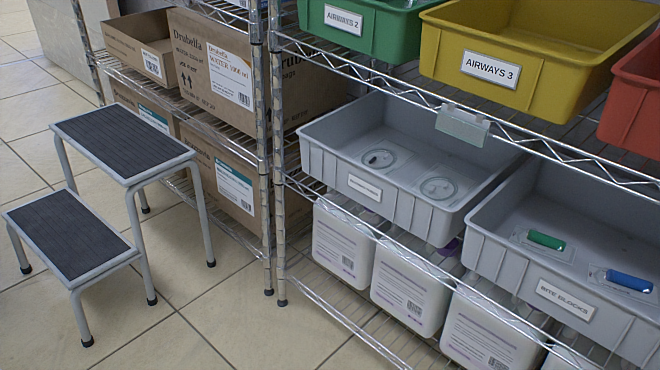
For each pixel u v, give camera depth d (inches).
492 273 34.81
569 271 36.43
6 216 54.72
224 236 66.34
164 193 73.36
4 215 54.84
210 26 47.50
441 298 43.28
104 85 94.27
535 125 45.63
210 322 55.04
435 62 30.60
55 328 53.78
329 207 48.95
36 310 55.61
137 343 52.58
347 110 47.54
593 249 38.46
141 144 52.16
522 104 28.12
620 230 40.40
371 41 33.31
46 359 50.78
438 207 35.36
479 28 36.23
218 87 50.33
